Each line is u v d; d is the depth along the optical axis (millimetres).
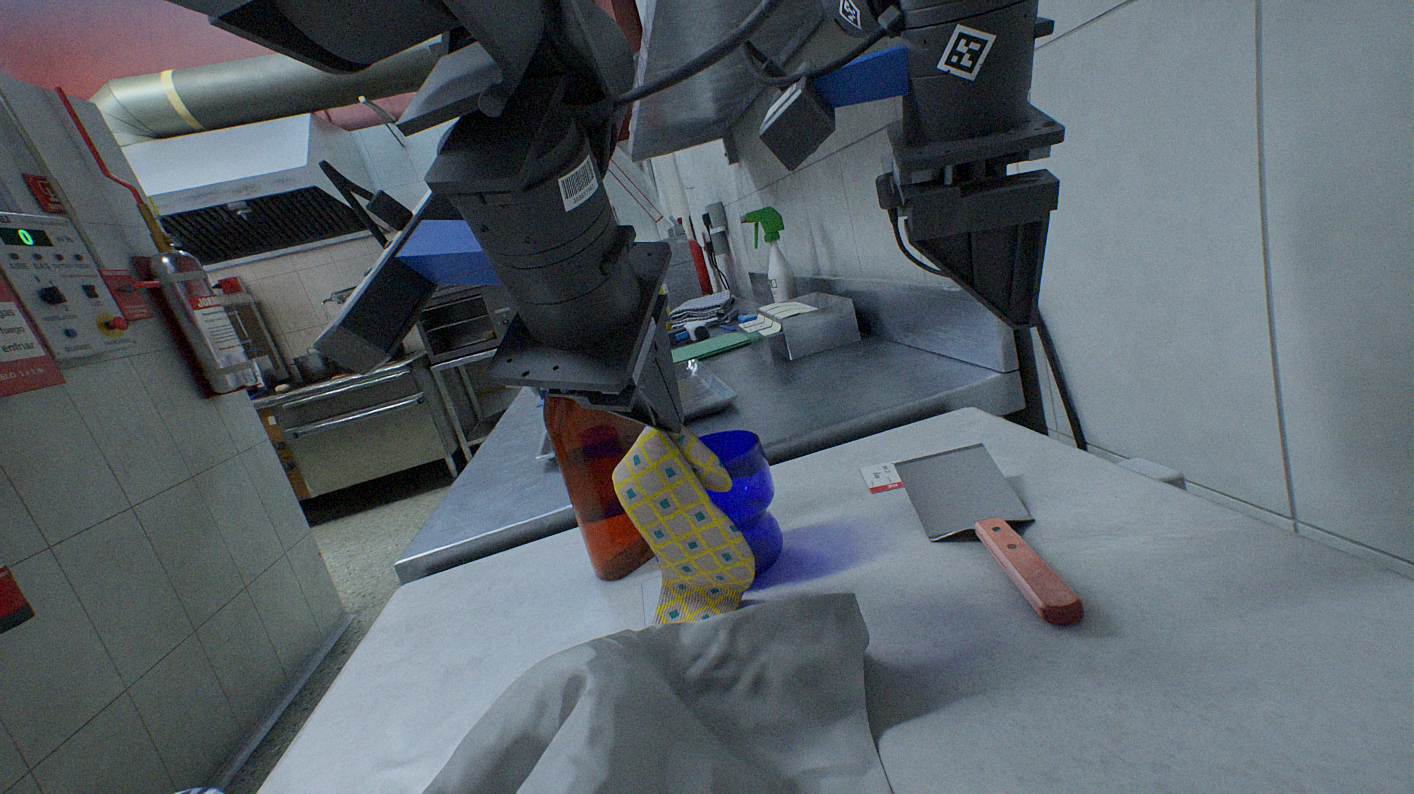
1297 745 292
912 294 950
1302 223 465
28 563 1671
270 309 4922
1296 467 520
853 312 1137
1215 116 499
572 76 292
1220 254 523
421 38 231
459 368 5062
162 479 2097
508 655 501
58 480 1795
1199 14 493
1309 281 471
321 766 446
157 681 1901
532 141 254
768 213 1405
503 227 269
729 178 2135
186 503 2157
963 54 330
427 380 4329
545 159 257
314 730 487
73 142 2226
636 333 326
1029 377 800
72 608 1736
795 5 1025
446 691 481
